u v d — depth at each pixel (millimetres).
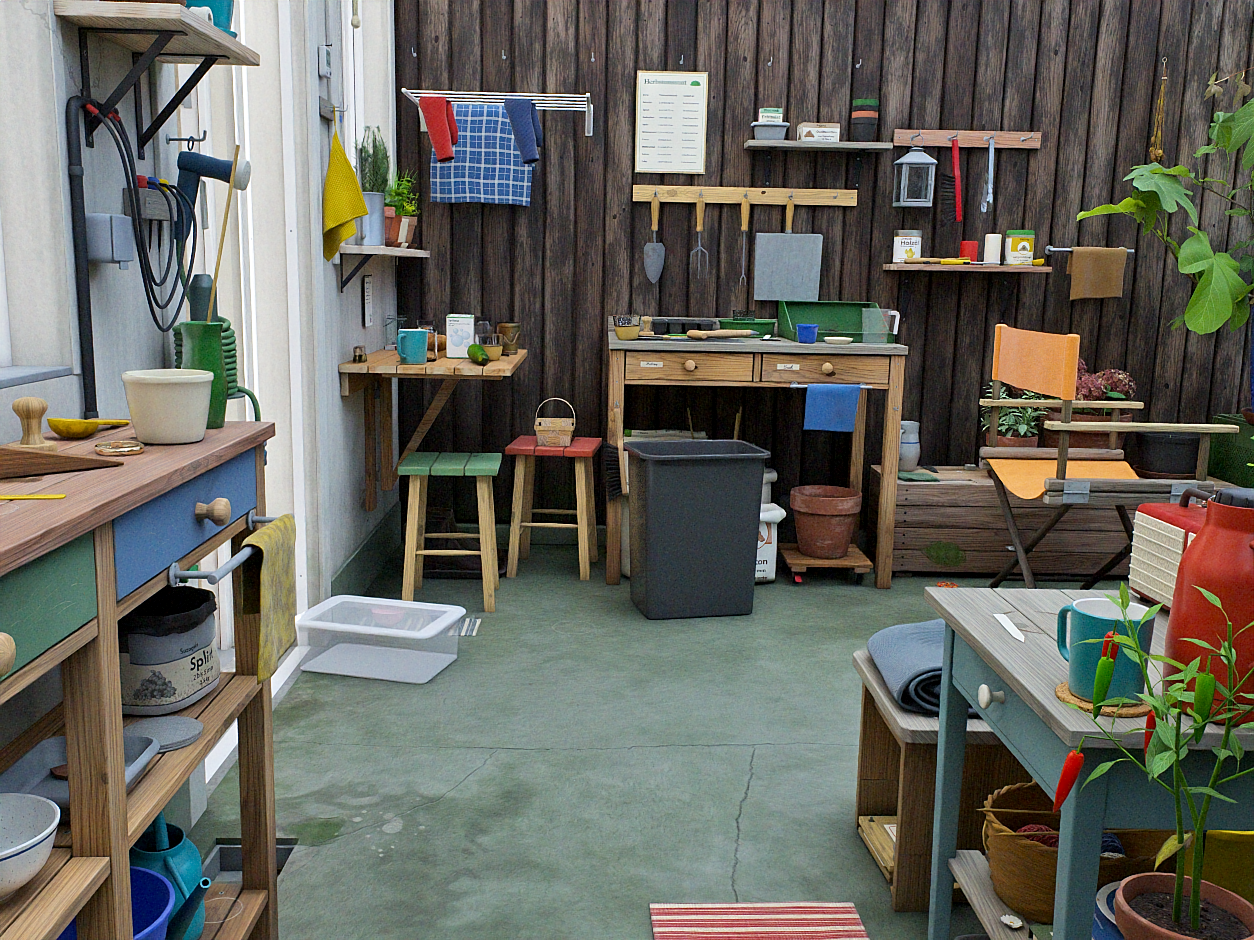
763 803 2279
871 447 4338
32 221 1606
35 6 1559
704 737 2593
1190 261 3776
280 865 2106
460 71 4078
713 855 2073
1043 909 1552
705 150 4133
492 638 3250
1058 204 4202
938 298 4248
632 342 3675
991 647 1450
